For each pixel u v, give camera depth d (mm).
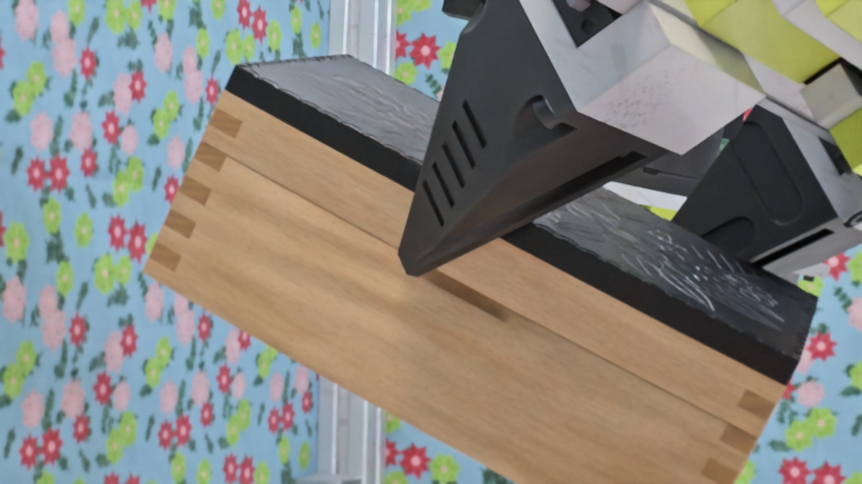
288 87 374
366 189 365
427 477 1324
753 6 322
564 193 347
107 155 1050
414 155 368
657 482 354
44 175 984
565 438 358
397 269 364
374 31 1347
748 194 430
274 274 369
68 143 1009
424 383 363
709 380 352
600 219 394
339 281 367
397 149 366
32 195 972
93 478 1015
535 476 359
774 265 437
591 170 346
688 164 762
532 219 352
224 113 371
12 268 949
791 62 350
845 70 357
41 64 985
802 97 359
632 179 759
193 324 1142
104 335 1037
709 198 434
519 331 359
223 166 372
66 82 1010
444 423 362
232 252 371
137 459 1065
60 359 990
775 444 1251
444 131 342
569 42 310
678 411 353
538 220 363
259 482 1220
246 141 370
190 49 1153
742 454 351
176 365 1118
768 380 350
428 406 363
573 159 330
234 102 371
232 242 371
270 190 370
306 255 368
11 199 952
